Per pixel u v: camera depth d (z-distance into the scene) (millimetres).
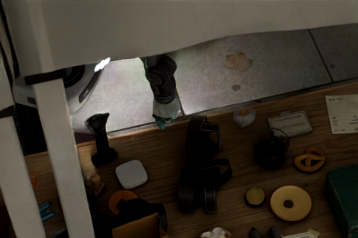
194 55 3866
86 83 2673
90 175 2627
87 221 1736
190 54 3871
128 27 1349
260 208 2540
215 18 1393
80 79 2667
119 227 2306
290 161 2629
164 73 2418
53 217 2549
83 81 2664
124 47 1378
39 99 1447
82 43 1358
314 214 2522
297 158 2614
